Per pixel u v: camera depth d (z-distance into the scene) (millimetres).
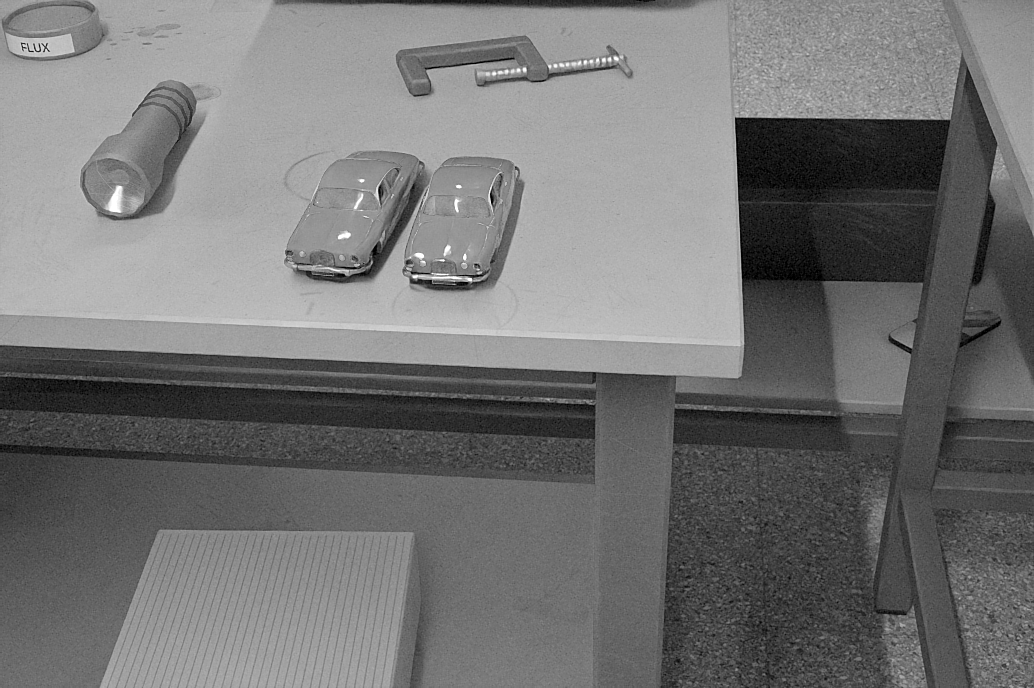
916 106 2844
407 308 672
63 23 945
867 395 1673
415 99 871
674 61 910
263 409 1723
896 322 1801
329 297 682
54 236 738
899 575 1637
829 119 2028
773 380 1702
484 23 972
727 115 841
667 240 720
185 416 1743
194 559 1354
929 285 1420
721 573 1741
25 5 965
